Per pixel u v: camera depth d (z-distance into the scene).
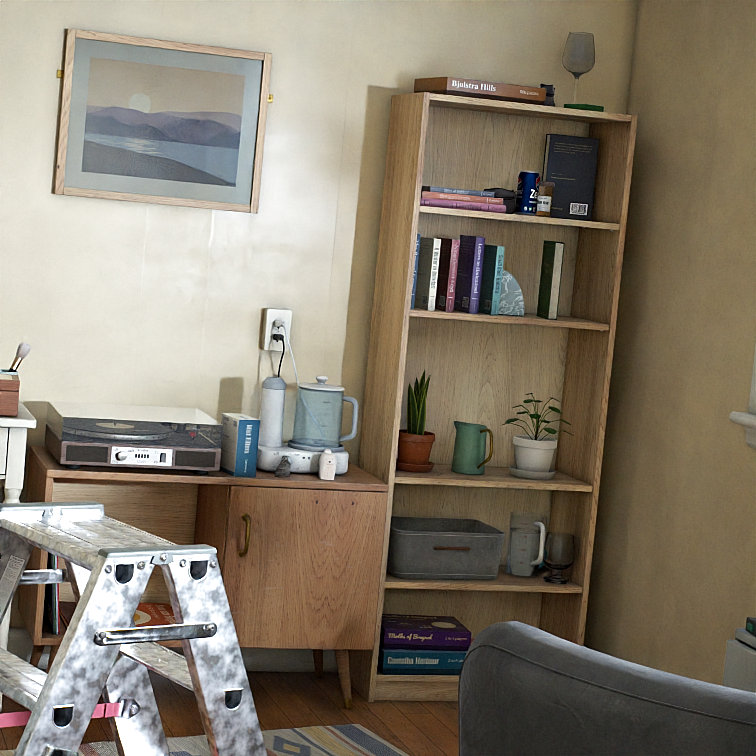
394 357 5.043
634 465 5.258
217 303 5.169
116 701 3.418
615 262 5.155
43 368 5.052
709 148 4.935
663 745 1.716
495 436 5.415
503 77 5.332
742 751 1.671
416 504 5.369
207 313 5.164
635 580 5.209
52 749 2.891
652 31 5.318
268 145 5.158
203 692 3.058
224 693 3.081
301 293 5.235
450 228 5.301
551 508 5.488
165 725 4.696
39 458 4.828
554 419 5.463
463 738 1.937
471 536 5.168
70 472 4.671
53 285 5.033
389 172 5.187
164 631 2.993
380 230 5.237
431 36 5.256
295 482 4.844
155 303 5.119
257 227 5.176
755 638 3.415
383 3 5.206
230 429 4.849
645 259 5.271
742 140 4.762
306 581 4.887
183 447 4.752
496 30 5.310
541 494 5.478
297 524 4.862
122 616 2.948
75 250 5.039
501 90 5.036
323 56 5.174
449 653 5.148
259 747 3.139
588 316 5.311
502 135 5.314
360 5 5.187
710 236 4.899
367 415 5.252
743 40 4.791
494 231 5.341
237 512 4.811
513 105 5.009
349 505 4.897
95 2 4.978
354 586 4.928
